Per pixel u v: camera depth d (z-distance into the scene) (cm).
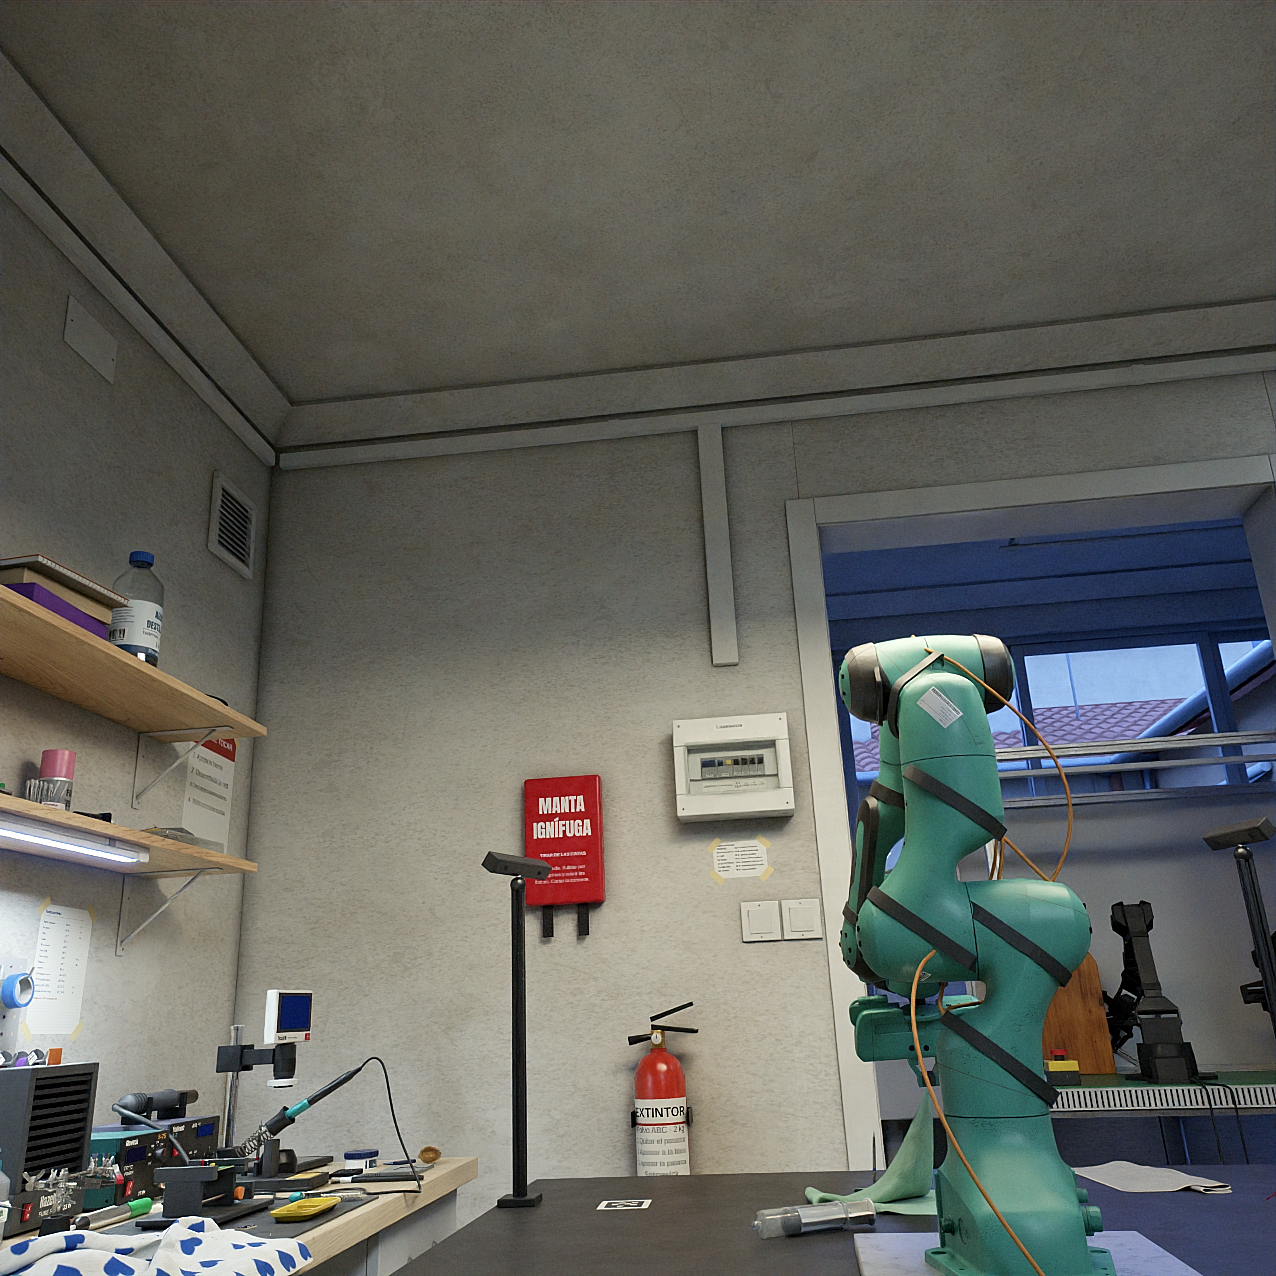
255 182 220.3
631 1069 243.0
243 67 194.5
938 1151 392.2
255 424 290.6
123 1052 214.0
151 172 217.0
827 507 277.2
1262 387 273.7
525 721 270.5
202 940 245.8
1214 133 219.7
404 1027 251.7
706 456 283.8
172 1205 142.9
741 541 278.1
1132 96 209.6
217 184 220.5
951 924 125.1
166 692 201.9
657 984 247.8
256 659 282.7
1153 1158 334.9
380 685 278.1
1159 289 266.6
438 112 205.4
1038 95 208.1
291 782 273.0
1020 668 446.0
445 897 259.6
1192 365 275.3
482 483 292.2
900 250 248.1
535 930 254.7
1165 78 206.1
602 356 282.2
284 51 191.7
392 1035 251.5
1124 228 244.9
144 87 197.9
